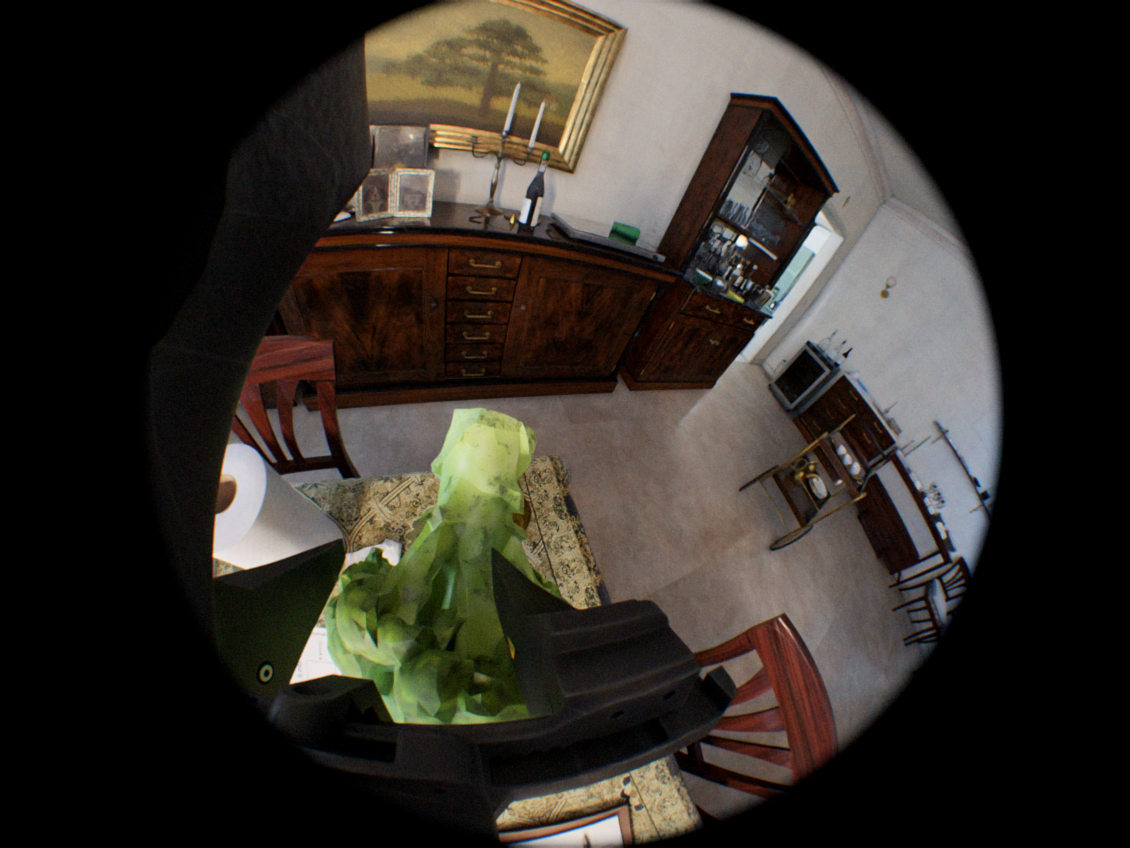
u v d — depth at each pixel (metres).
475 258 0.962
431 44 0.432
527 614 0.064
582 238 1.041
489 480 0.131
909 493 1.708
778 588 1.319
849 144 0.995
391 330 1.064
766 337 3.098
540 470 0.547
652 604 0.054
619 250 1.170
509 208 1.194
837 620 1.221
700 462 1.823
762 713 0.292
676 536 1.393
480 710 0.057
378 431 1.236
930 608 0.994
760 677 0.332
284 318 0.765
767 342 3.119
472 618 0.095
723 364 2.259
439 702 0.054
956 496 1.177
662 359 1.905
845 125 0.860
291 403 0.435
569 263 1.117
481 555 0.117
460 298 1.079
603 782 0.206
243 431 0.384
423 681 0.056
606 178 1.189
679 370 2.097
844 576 1.513
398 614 0.081
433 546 0.107
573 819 0.152
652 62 0.675
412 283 0.943
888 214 1.486
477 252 0.945
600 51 0.603
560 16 0.443
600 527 1.308
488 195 1.103
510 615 0.075
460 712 0.056
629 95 0.821
